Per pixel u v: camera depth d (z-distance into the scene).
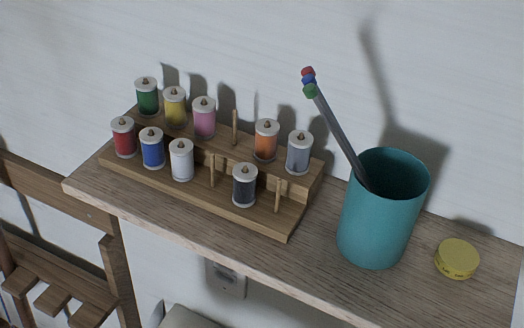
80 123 0.814
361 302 0.503
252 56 0.575
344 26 0.501
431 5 0.450
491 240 0.566
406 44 0.483
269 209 0.566
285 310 0.874
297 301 0.840
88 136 0.826
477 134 0.506
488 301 0.510
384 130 0.554
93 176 0.610
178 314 1.025
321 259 0.538
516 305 0.621
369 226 0.490
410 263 0.539
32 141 0.918
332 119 0.438
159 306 1.063
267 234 0.554
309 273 0.524
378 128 0.556
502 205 0.543
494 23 0.435
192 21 0.584
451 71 0.479
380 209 0.470
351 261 0.535
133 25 0.631
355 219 0.499
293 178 0.566
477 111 0.491
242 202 0.562
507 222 0.553
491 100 0.478
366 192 0.468
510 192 0.529
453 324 0.490
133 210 0.575
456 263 0.522
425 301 0.507
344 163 0.609
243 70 0.594
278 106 0.603
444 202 0.576
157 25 0.612
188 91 0.657
